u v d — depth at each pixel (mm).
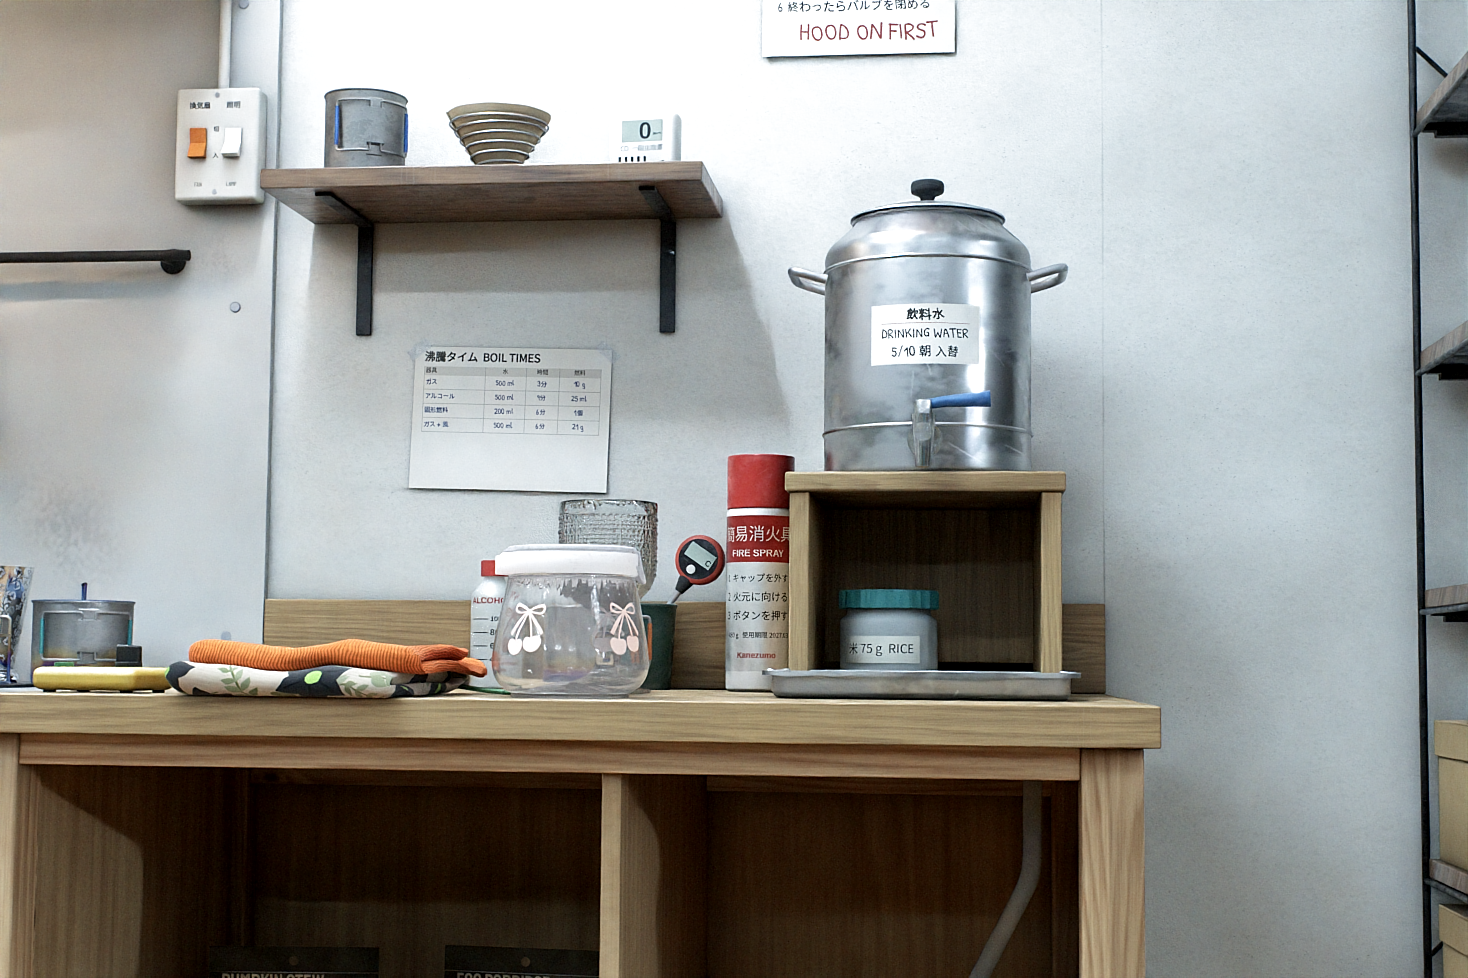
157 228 2188
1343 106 2065
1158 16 2093
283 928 2094
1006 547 2024
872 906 2027
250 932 2088
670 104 2146
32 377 2191
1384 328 2043
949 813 2025
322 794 2100
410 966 2076
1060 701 1629
